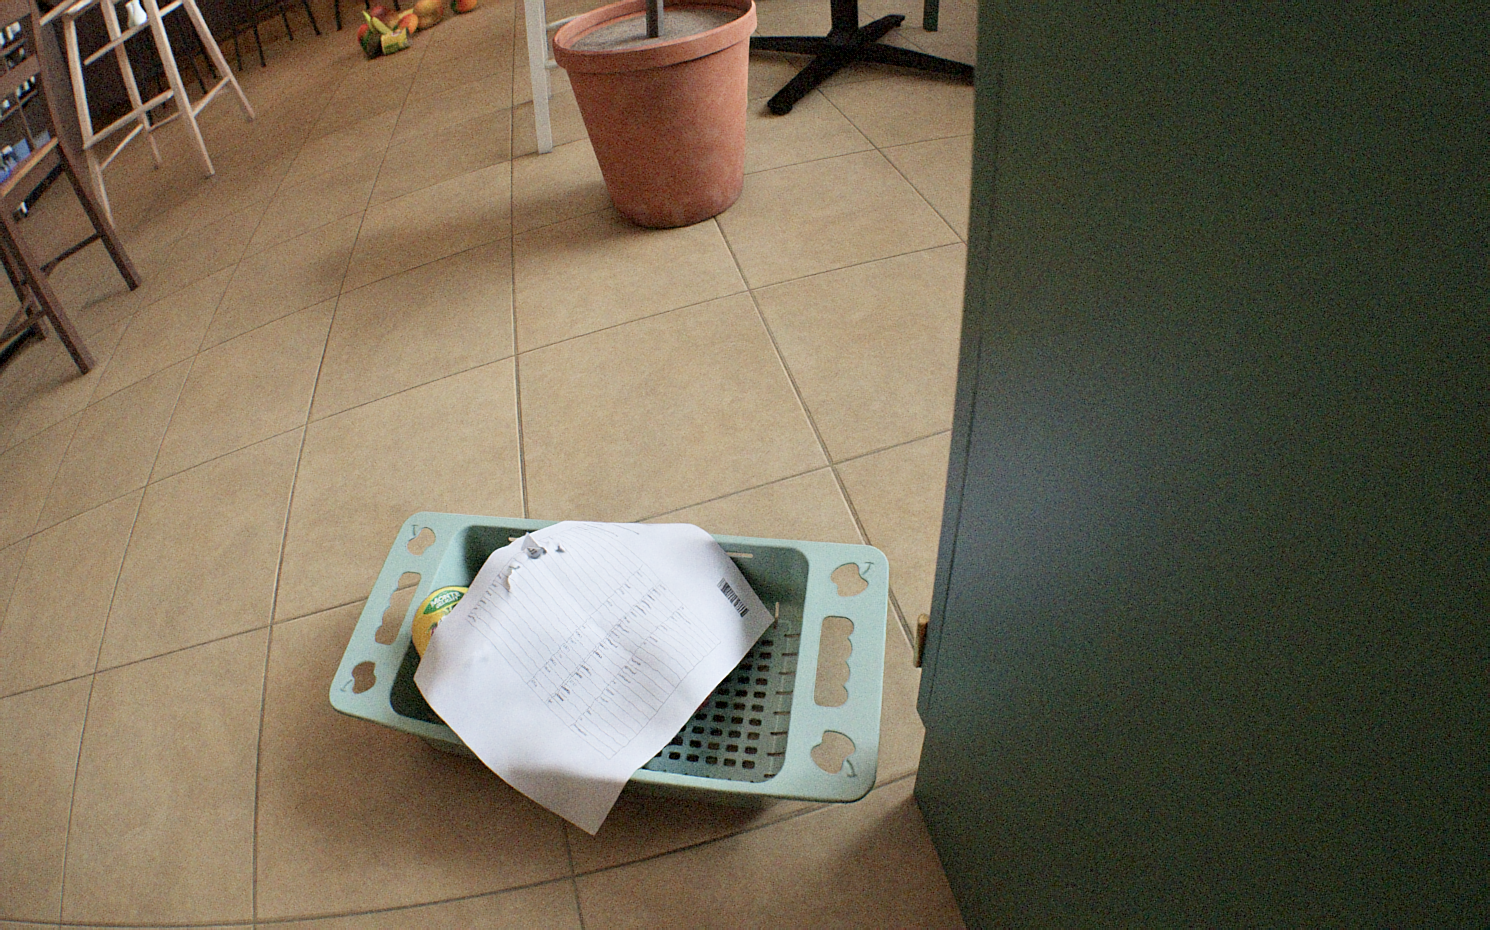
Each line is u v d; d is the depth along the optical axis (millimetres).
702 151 1124
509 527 716
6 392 1261
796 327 1012
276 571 806
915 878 547
